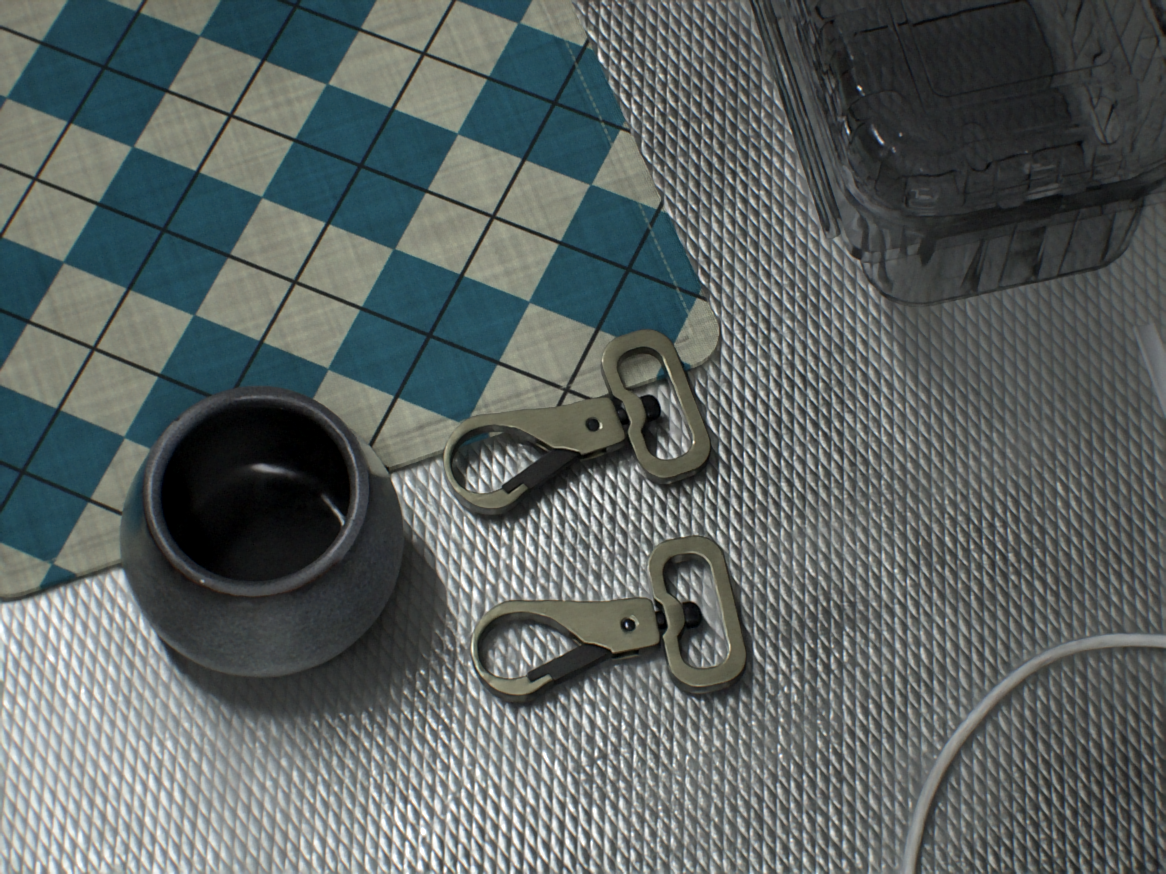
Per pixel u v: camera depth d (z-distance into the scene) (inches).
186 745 40.69
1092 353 43.23
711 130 44.81
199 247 43.79
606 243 43.82
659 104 45.00
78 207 44.08
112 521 41.94
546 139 44.57
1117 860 40.00
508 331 43.21
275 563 41.41
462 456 42.53
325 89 44.94
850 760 40.61
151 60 45.16
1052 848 40.08
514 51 45.22
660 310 43.36
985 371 43.11
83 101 44.86
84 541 41.81
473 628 41.42
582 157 44.44
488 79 45.01
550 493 42.29
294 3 45.59
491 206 44.08
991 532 42.04
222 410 40.03
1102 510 42.18
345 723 40.83
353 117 44.73
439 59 45.16
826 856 40.04
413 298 43.44
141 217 44.01
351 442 39.83
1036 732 40.78
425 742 40.72
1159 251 43.95
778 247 43.96
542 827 40.21
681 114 44.92
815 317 43.47
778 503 42.23
